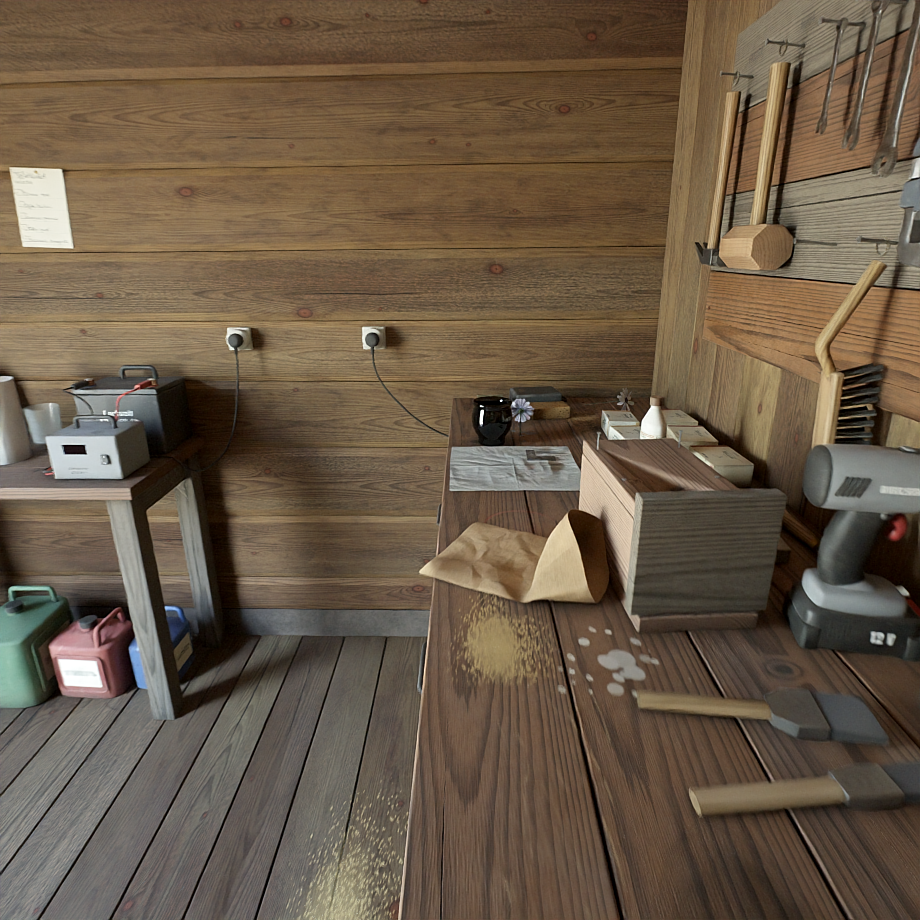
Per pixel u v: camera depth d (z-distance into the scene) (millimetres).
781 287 1024
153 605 1645
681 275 1570
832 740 536
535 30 1536
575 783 497
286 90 1593
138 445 1590
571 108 1593
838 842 442
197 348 1824
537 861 433
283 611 2126
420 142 1628
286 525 2014
